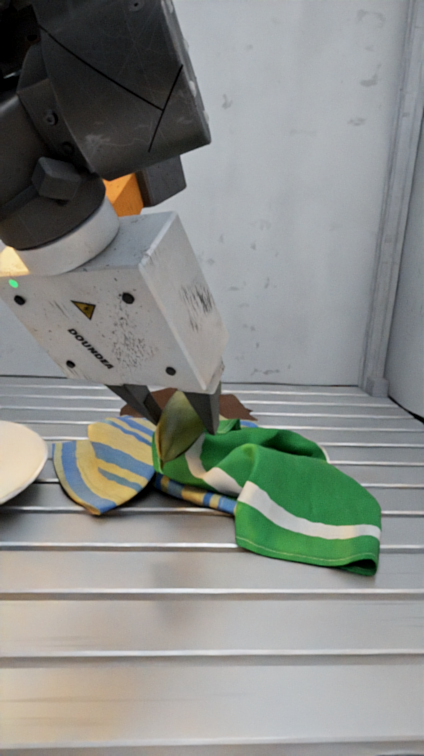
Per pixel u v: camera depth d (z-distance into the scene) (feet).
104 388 2.489
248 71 2.284
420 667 0.892
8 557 1.142
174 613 0.994
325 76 2.323
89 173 0.644
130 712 0.781
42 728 0.749
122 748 0.734
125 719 0.769
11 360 2.617
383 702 0.819
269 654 0.911
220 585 1.082
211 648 0.912
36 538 1.219
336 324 2.633
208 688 0.830
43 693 0.806
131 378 0.934
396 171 2.332
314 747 0.755
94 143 0.590
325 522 1.325
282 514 1.316
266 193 2.439
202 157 2.386
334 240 2.510
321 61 2.306
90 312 0.804
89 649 0.897
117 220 0.770
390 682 0.858
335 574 1.137
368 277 2.598
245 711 0.792
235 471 1.381
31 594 1.042
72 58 0.547
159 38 0.528
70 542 1.209
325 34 2.277
